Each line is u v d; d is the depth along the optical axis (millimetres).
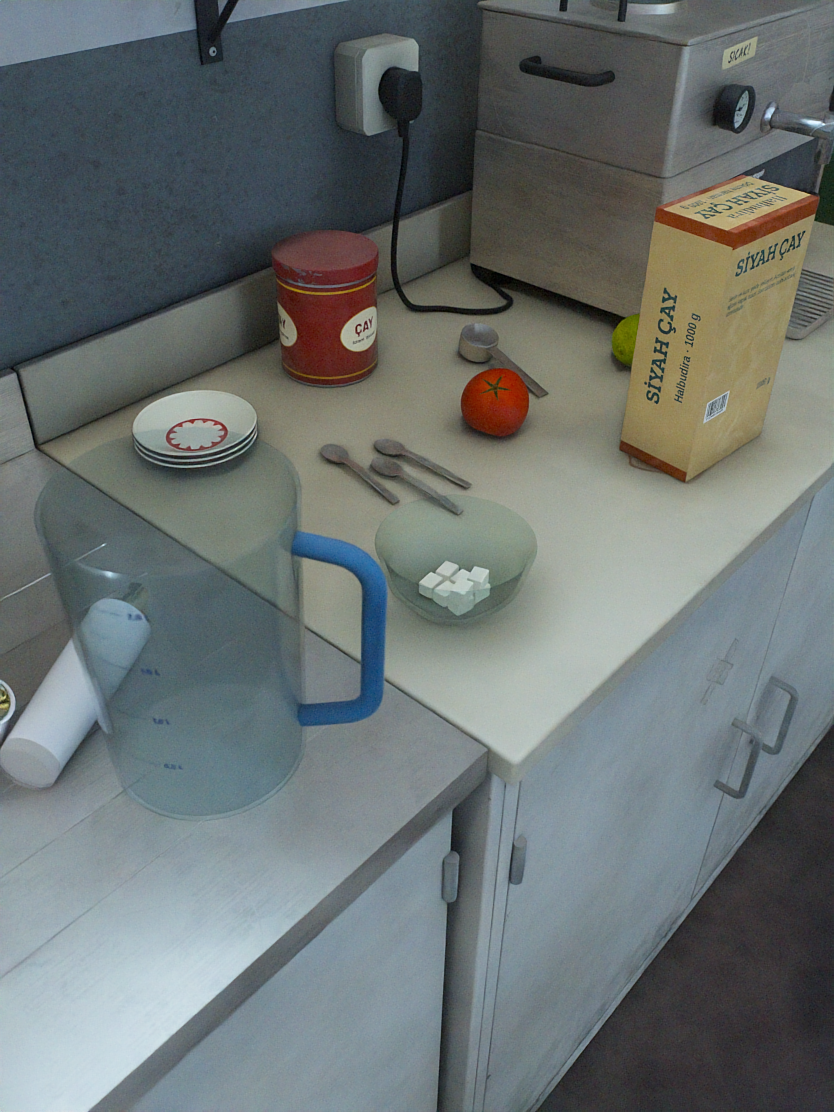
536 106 1086
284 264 978
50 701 642
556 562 825
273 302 1101
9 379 897
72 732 640
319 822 622
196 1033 536
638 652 753
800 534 1058
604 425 995
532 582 805
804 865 1630
